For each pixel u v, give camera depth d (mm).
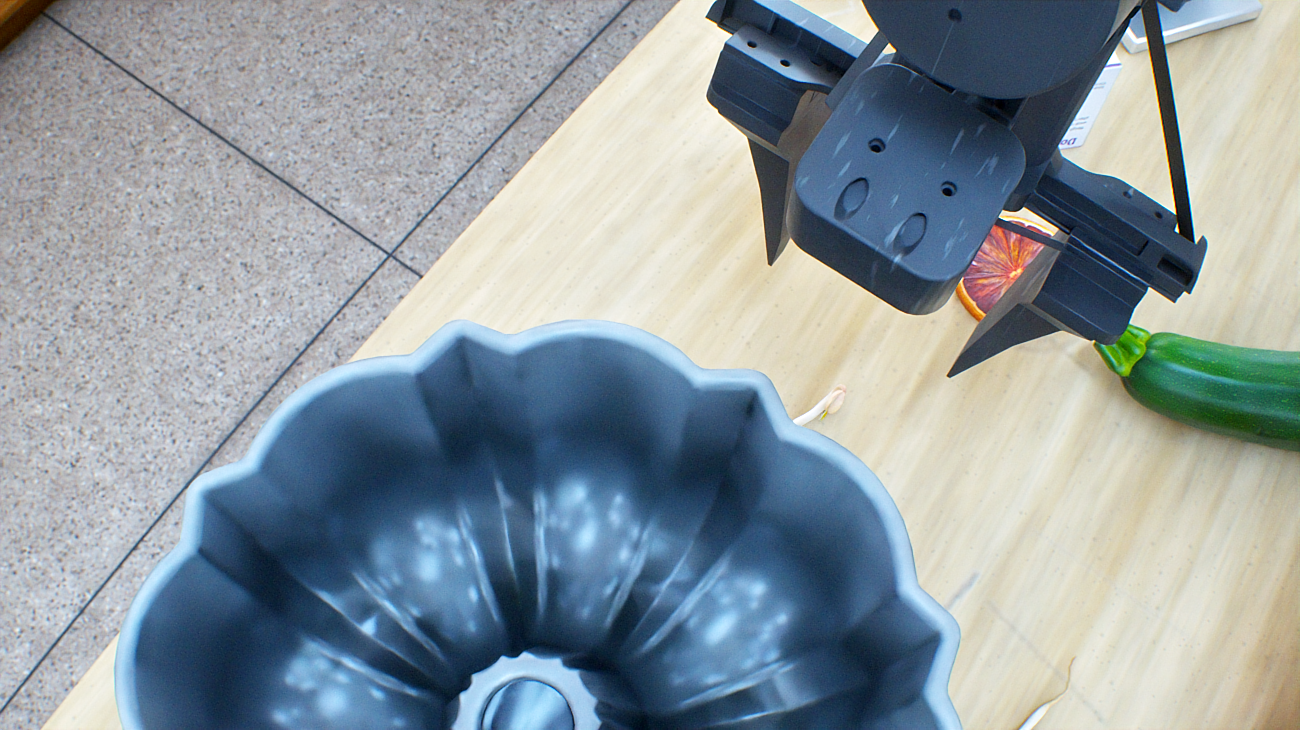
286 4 1689
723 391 390
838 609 416
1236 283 519
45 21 1686
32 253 1512
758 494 415
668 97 556
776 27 375
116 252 1512
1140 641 450
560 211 530
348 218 1533
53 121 1605
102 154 1579
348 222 1531
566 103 1610
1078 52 234
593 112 552
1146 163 545
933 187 279
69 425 1408
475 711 343
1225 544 467
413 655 439
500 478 458
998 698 442
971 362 409
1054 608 456
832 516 399
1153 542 467
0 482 1375
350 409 399
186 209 1540
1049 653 449
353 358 500
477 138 1586
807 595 434
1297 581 460
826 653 421
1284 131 556
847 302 512
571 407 430
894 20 256
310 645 429
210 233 1524
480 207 1540
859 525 386
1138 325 509
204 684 391
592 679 364
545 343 394
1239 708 438
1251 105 563
